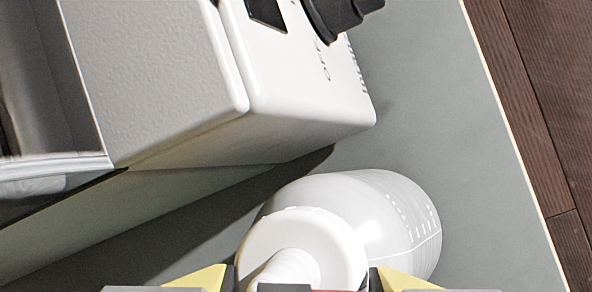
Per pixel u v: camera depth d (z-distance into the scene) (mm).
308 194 225
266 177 310
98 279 320
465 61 300
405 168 306
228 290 189
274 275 186
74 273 320
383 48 302
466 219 307
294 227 204
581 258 1208
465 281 310
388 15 300
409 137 305
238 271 206
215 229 314
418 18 299
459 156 304
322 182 229
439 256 309
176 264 316
